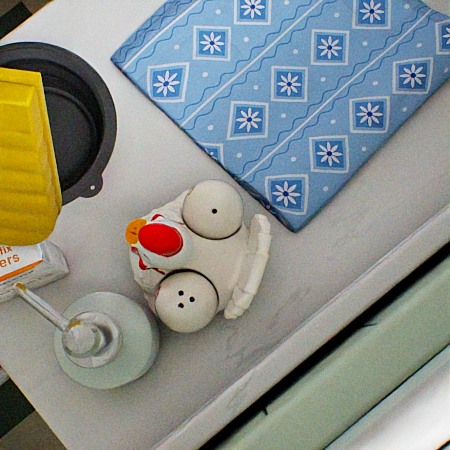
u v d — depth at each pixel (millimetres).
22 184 526
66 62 683
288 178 699
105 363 579
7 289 654
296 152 704
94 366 578
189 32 727
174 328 646
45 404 700
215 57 726
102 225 719
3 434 1483
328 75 723
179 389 700
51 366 704
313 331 629
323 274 710
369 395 402
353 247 713
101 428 697
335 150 699
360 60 722
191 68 724
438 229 637
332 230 715
